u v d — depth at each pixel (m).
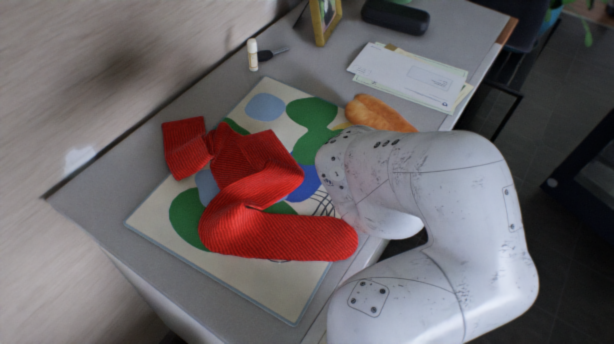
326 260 0.568
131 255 0.567
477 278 0.291
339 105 0.767
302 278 0.554
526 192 1.711
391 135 0.391
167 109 0.740
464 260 0.296
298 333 0.514
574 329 1.373
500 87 1.542
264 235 0.586
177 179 0.636
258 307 0.531
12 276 0.652
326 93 0.785
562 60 2.277
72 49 0.549
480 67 0.856
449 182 0.290
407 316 0.275
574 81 2.170
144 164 0.663
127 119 0.699
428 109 0.771
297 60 0.842
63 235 0.704
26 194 0.599
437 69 0.839
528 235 1.586
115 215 0.604
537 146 1.873
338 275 0.563
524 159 1.821
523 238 0.302
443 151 0.296
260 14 0.883
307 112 0.747
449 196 0.291
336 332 0.293
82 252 0.767
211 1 0.733
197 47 0.761
